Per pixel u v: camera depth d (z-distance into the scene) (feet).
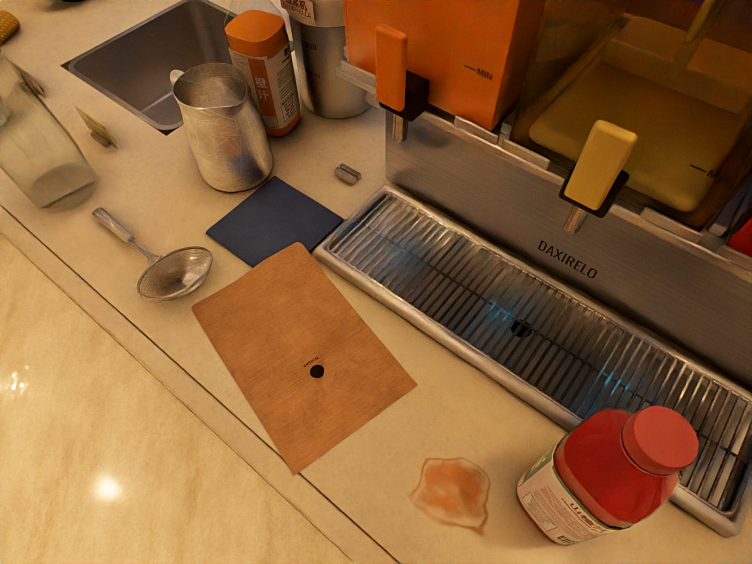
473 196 2.262
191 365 2.113
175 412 5.024
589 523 1.360
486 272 2.338
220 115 2.262
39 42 3.419
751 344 1.834
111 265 2.398
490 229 2.343
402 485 1.845
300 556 4.321
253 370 2.093
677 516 1.779
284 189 2.613
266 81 2.549
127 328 2.212
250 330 2.196
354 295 2.293
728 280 1.713
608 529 1.319
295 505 1.815
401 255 2.397
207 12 3.736
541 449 1.910
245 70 2.533
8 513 4.531
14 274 5.958
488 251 2.329
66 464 4.760
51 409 5.054
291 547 4.359
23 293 5.811
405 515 1.790
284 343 2.160
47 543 4.396
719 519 1.701
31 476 4.704
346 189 2.651
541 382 2.042
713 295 1.794
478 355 2.039
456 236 2.431
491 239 2.460
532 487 1.594
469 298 2.190
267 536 4.408
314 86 2.793
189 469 4.723
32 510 4.543
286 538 4.398
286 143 2.848
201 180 2.697
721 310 1.816
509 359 2.032
